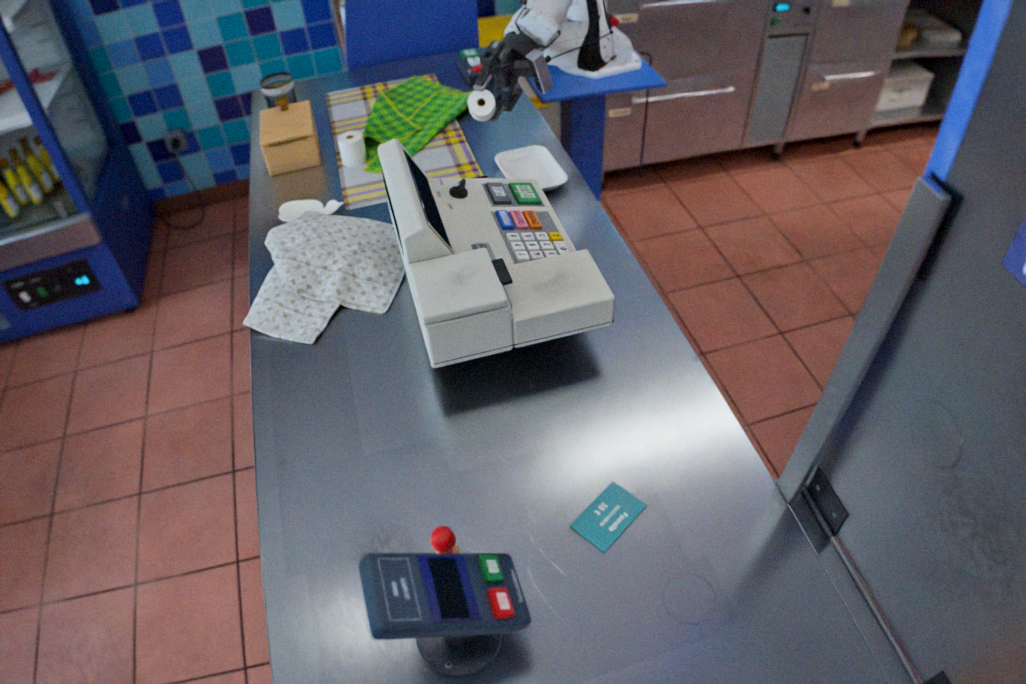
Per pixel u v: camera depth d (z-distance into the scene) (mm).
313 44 2453
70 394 2115
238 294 2414
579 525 801
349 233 1128
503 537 796
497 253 981
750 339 2183
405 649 708
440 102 1507
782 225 2582
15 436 1999
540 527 804
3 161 1941
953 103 440
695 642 702
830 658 678
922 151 2964
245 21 2305
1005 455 478
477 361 983
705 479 839
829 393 673
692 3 2115
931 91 3033
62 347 2268
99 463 1925
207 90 2448
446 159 1344
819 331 2197
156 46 2259
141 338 2282
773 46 2381
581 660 695
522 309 891
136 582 1666
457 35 1702
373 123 1441
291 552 788
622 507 815
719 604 729
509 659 698
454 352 890
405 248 882
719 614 721
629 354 982
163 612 1611
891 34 2461
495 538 796
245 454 1942
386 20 1618
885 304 557
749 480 835
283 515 822
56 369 2195
